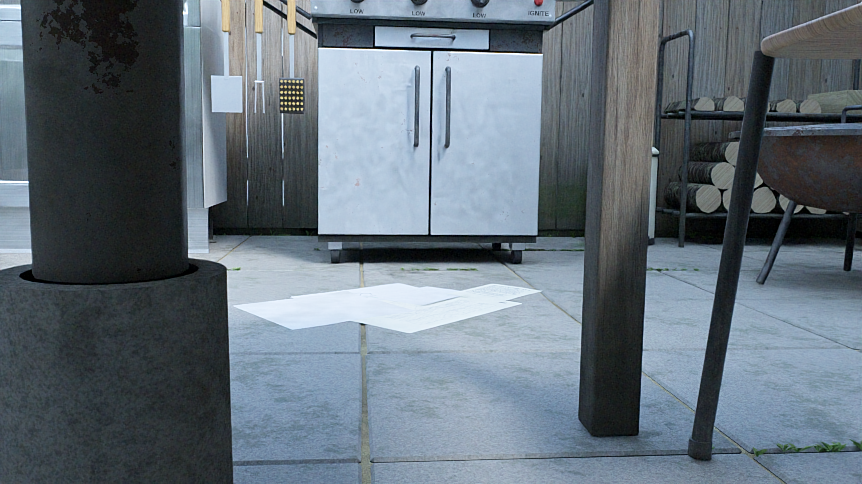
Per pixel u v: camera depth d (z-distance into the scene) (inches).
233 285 75.00
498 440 35.35
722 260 32.27
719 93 124.33
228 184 118.36
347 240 88.85
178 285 7.94
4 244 95.56
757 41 123.97
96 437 7.63
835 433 36.99
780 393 43.18
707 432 33.26
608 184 34.58
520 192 89.40
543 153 122.63
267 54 116.72
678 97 123.74
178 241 8.51
